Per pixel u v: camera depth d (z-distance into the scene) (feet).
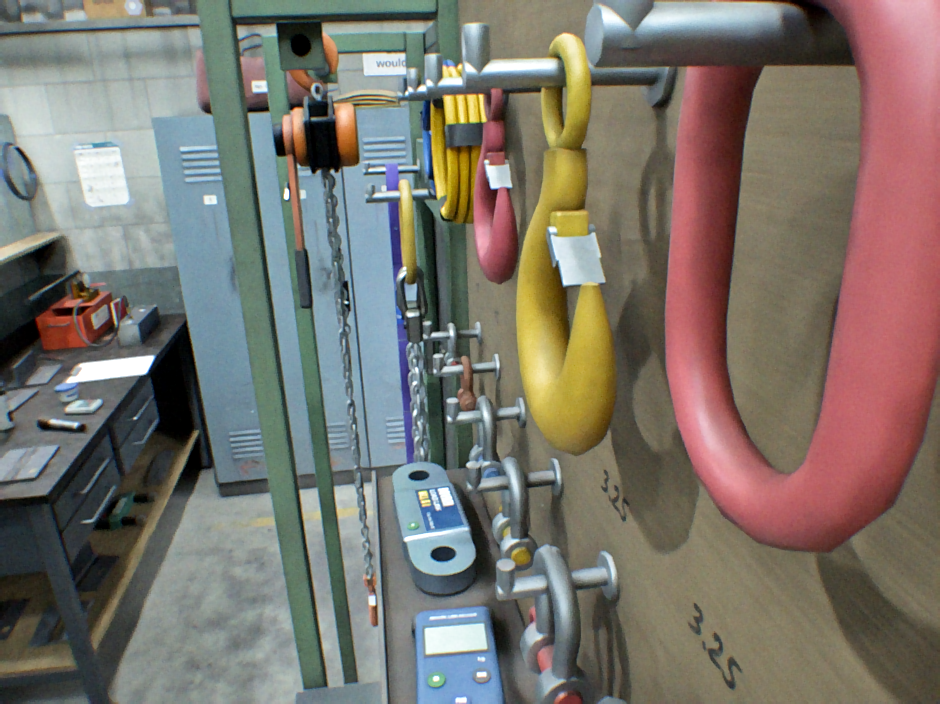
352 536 10.064
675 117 0.946
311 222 9.763
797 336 0.712
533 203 1.798
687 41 0.412
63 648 6.987
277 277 9.956
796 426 0.727
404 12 2.750
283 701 7.239
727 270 0.593
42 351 9.716
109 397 8.028
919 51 0.323
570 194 0.967
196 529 10.335
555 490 1.771
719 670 0.949
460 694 2.029
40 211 10.493
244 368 10.349
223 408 10.515
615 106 1.164
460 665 2.146
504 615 2.490
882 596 0.612
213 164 9.268
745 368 0.821
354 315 10.341
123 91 10.110
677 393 0.620
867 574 0.630
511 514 1.712
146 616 8.534
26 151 10.169
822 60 0.439
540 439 1.952
